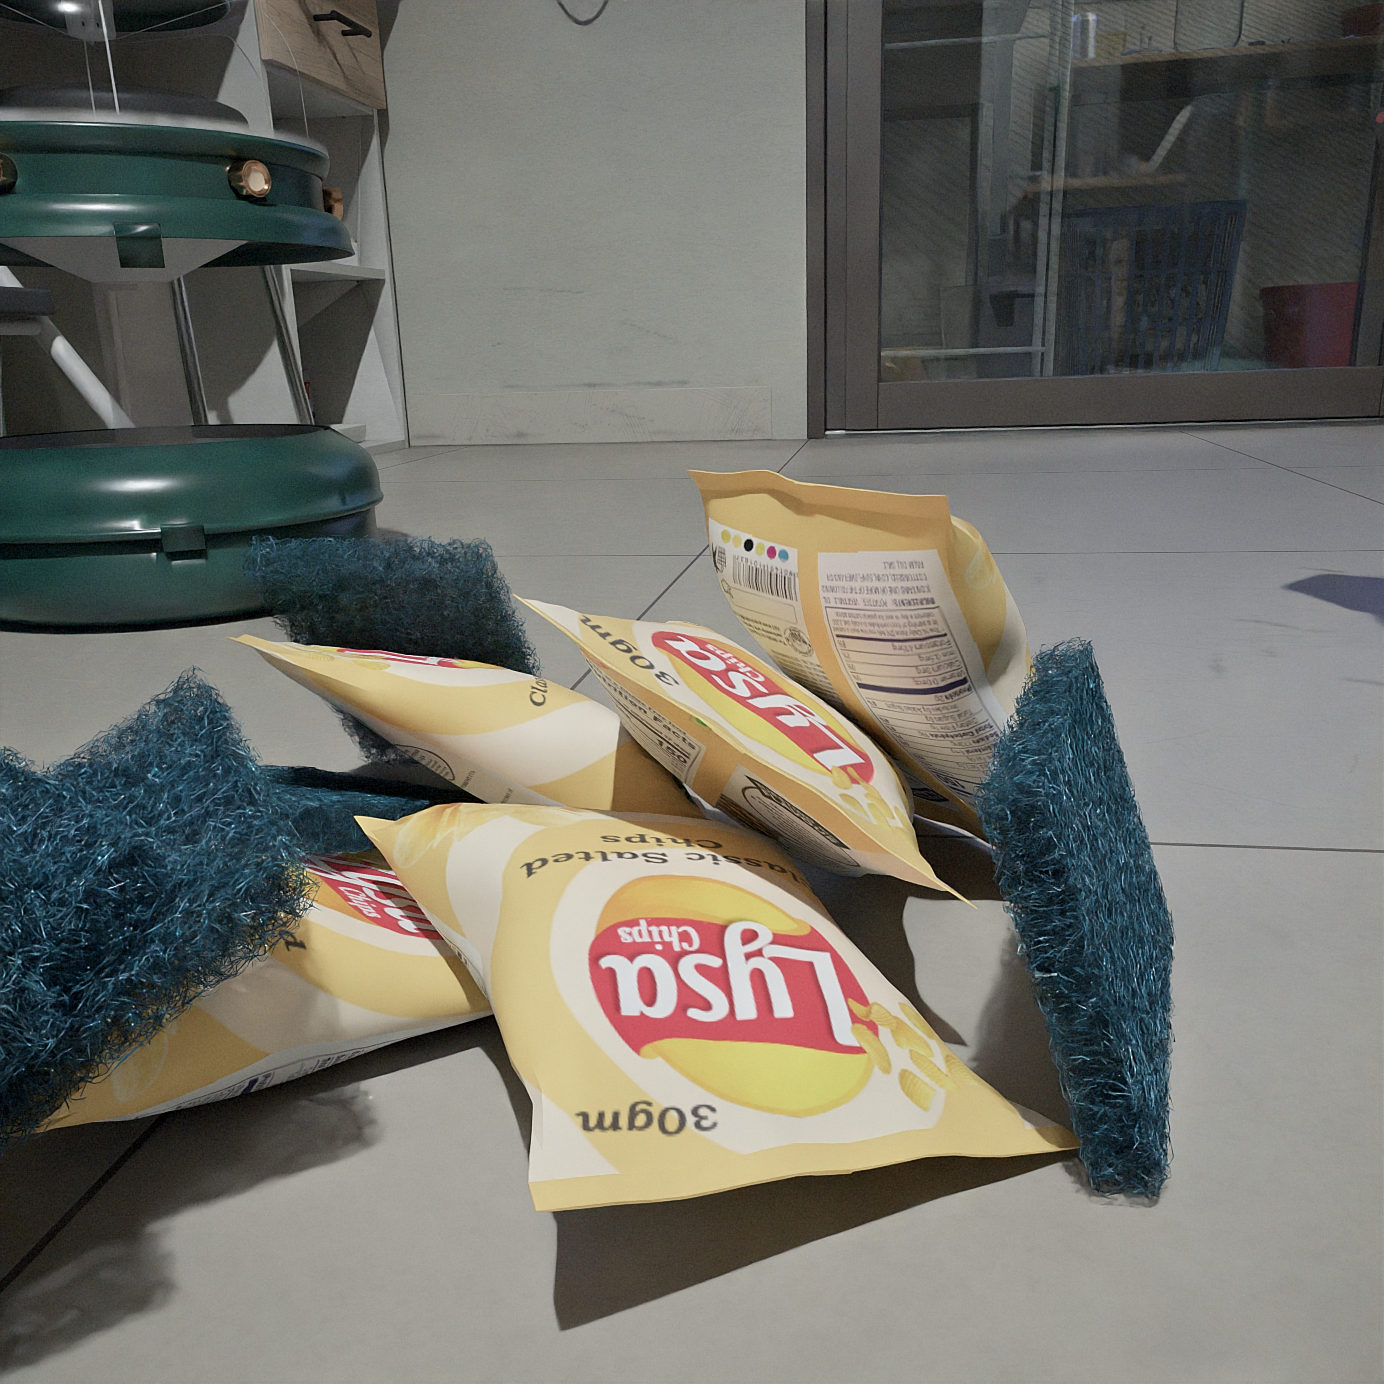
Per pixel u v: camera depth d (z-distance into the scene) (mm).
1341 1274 237
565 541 1139
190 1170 276
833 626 358
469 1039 324
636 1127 231
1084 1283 235
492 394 2266
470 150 2167
